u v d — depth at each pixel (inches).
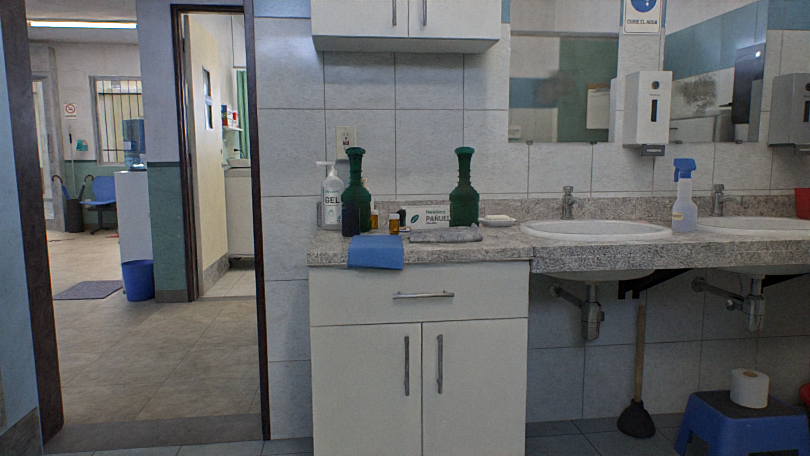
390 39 65.53
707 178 81.69
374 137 74.98
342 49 71.49
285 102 72.96
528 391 82.69
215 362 108.63
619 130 79.07
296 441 78.35
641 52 77.94
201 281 159.49
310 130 73.83
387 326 57.46
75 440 78.97
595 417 84.63
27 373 71.34
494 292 58.40
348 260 54.21
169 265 151.69
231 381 99.41
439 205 75.63
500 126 76.89
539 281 80.61
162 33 143.73
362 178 72.72
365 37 64.68
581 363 83.15
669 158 80.55
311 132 73.88
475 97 75.94
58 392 81.52
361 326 57.12
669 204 80.64
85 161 303.62
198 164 156.43
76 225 296.77
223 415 86.33
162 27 143.54
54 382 80.48
